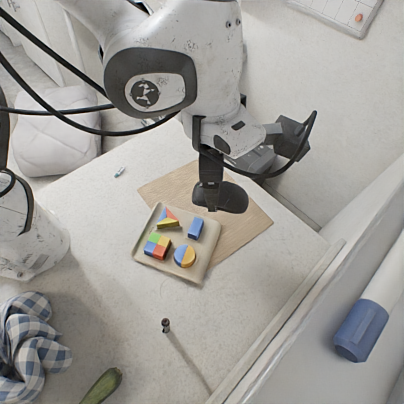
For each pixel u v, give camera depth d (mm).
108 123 2149
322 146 1375
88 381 502
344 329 146
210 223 686
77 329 548
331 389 140
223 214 727
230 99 346
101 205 712
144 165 799
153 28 277
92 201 716
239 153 351
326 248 703
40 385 463
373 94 1068
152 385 508
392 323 162
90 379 504
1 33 2710
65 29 1843
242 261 663
